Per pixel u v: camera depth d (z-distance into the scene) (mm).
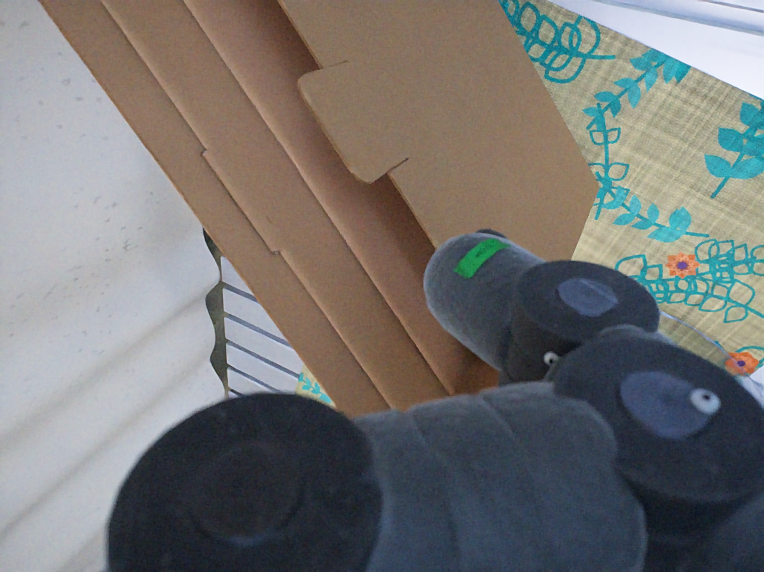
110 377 483
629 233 332
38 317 384
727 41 265
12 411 380
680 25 270
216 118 153
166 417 578
